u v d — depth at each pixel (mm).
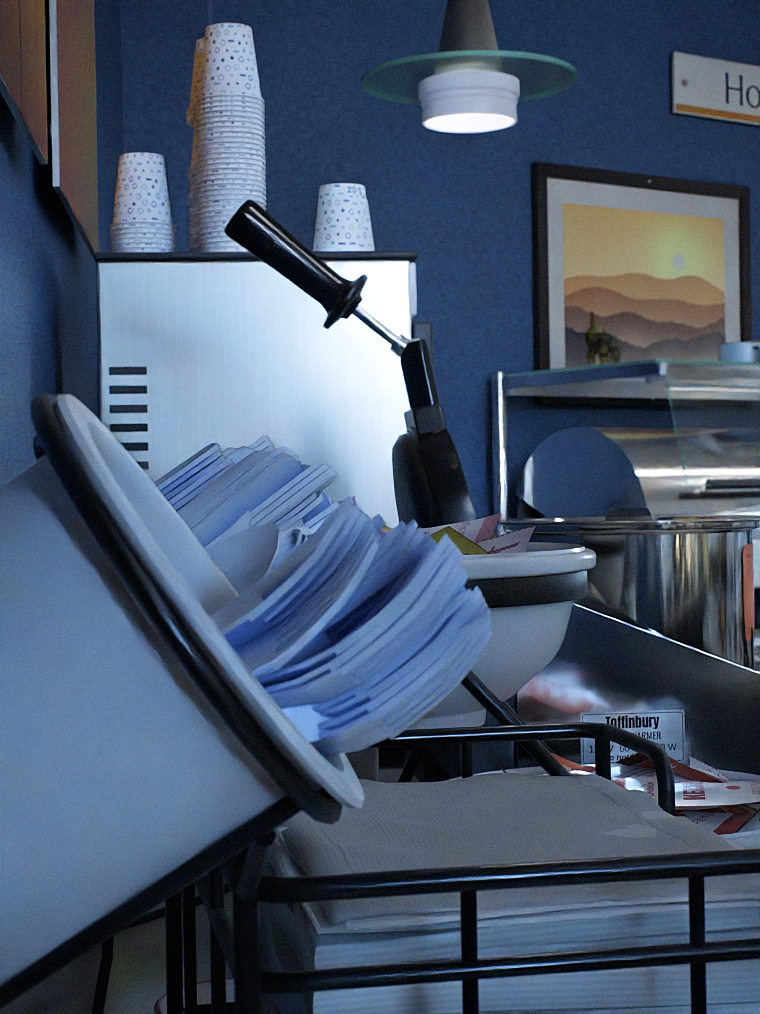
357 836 522
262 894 393
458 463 1289
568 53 3792
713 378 3282
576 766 854
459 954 431
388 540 396
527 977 430
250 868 370
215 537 594
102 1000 1114
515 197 3704
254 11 3438
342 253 1657
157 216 1733
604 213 3836
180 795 344
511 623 729
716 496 3420
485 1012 430
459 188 3616
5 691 335
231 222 1329
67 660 335
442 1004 428
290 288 1654
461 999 428
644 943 440
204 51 1676
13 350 1391
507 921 428
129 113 3140
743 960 445
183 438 1646
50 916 348
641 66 3918
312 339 1657
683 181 3961
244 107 1661
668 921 438
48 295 1687
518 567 715
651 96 3936
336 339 1659
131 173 1733
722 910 440
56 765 335
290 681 344
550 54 3762
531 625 738
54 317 1744
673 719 981
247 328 1651
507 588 717
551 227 3747
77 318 2028
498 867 402
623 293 3868
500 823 541
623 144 3886
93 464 338
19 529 349
